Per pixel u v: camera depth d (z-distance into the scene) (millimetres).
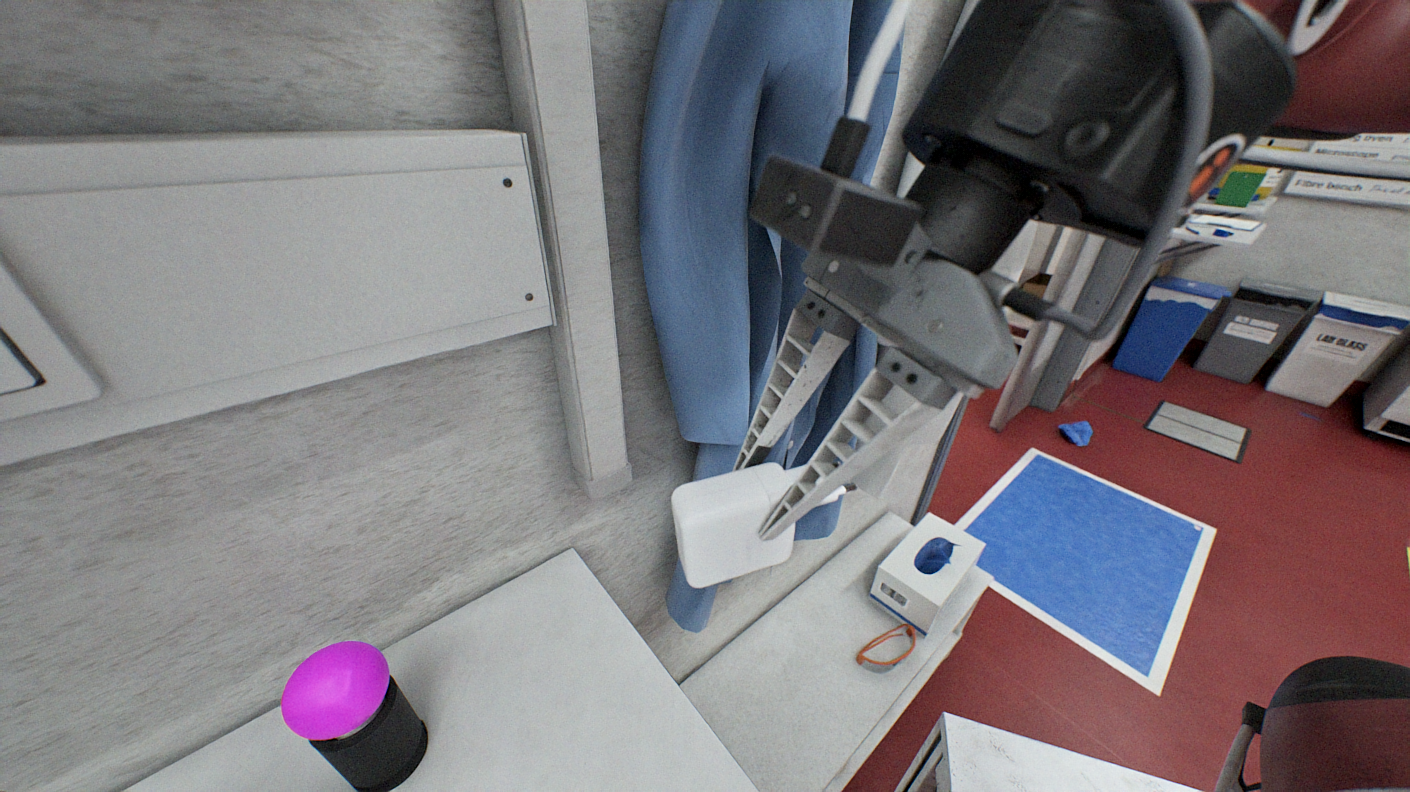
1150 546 1755
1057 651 1408
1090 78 145
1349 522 1887
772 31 359
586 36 322
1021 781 510
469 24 310
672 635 860
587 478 503
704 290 468
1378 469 2182
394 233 271
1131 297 148
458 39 310
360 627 448
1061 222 195
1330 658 284
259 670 403
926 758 604
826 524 859
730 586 928
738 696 936
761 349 501
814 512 855
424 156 266
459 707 425
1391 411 2266
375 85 294
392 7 283
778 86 377
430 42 301
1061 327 2305
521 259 324
